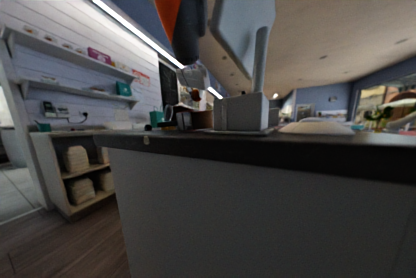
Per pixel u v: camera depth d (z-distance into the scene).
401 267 0.118
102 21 1.517
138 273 0.391
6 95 1.063
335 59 3.754
